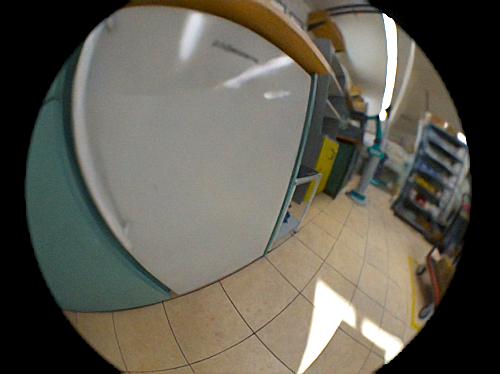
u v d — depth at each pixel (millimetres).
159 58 62
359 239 739
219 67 110
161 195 155
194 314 287
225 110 154
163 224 176
